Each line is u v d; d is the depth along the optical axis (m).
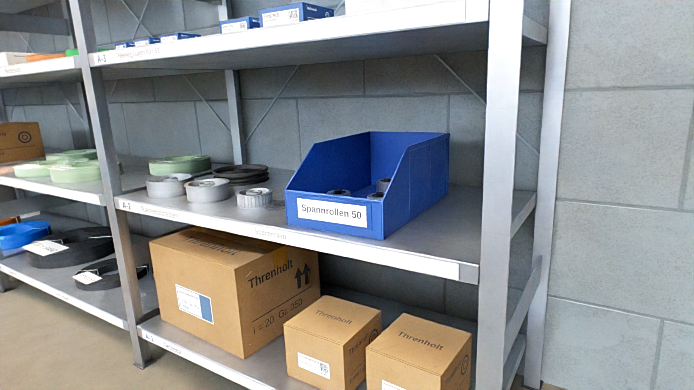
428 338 0.868
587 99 0.923
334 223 0.765
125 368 1.246
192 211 0.947
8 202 1.772
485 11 0.528
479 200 0.943
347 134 1.277
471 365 0.981
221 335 1.070
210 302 1.065
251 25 0.782
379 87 1.185
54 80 1.678
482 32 0.645
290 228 0.803
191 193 1.014
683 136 0.849
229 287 1.004
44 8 2.050
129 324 1.228
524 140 0.998
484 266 0.604
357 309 0.993
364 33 0.623
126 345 1.361
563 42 0.887
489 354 0.631
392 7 0.633
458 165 1.113
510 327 0.747
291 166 1.426
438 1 0.557
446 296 1.221
